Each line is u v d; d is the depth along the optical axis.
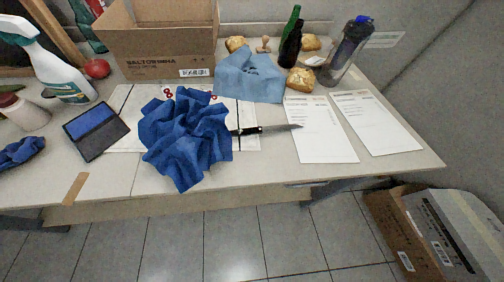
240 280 0.870
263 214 1.058
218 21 0.496
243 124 0.485
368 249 0.959
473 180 0.820
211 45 0.511
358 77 0.631
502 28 0.718
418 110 1.032
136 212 0.881
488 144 0.769
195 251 0.940
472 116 0.814
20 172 0.391
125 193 0.367
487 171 0.776
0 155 0.386
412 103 1.062
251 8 0.728
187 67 0.576
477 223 0.718
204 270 0.892
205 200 0.922
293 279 0.876
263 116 0.507
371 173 0.405
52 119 0.486
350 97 0.561
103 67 0.572
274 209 1.077
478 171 0.803
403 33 0.888
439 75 0.927
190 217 1.041
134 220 1.026
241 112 0.512
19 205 0.349
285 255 0.936
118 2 0.588
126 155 0.422
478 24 0.782
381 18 0.817
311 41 0.720
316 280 0.876
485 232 0.699
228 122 0.488
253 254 0.936
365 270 0.903
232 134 0.445
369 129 0.481
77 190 0.368
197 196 0.934
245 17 0.755
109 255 0.922
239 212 1.063
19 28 0.352
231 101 0.540
